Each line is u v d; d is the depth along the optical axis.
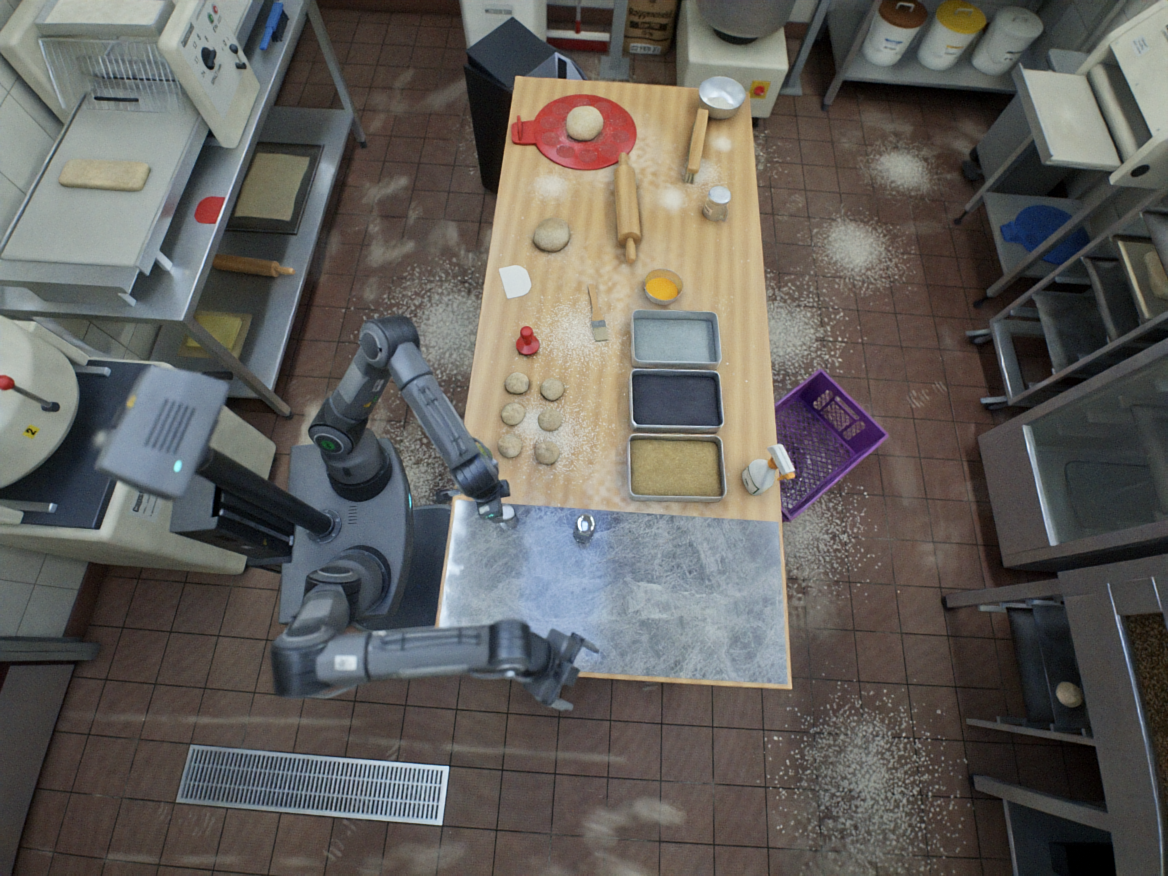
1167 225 1.918
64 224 1.701
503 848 1.970
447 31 3.514
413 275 2.838
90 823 1.965
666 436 1.533
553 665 0.896
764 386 1.641
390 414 2.562
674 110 2.042
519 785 2.042
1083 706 1.790
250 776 2.043
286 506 1.143
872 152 3.214
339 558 1.258
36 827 1.954
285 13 2.220
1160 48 1.922
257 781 2.032
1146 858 1.364
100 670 2.149
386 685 2.155
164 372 0.749
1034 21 2.971
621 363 1.659
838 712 2.150
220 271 2.563
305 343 2.686
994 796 2.053
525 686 0.927
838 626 2.266
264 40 2.107
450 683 2.163
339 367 2.643
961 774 2.078
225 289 2.528
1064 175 2.891
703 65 2.899
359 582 1.164
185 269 1.798
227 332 2.422
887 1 2.993
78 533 1.519
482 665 0.828
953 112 3.352
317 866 1.938
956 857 1.982
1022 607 2.000
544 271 1.771
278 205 2.700
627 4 3.223
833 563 2.358
